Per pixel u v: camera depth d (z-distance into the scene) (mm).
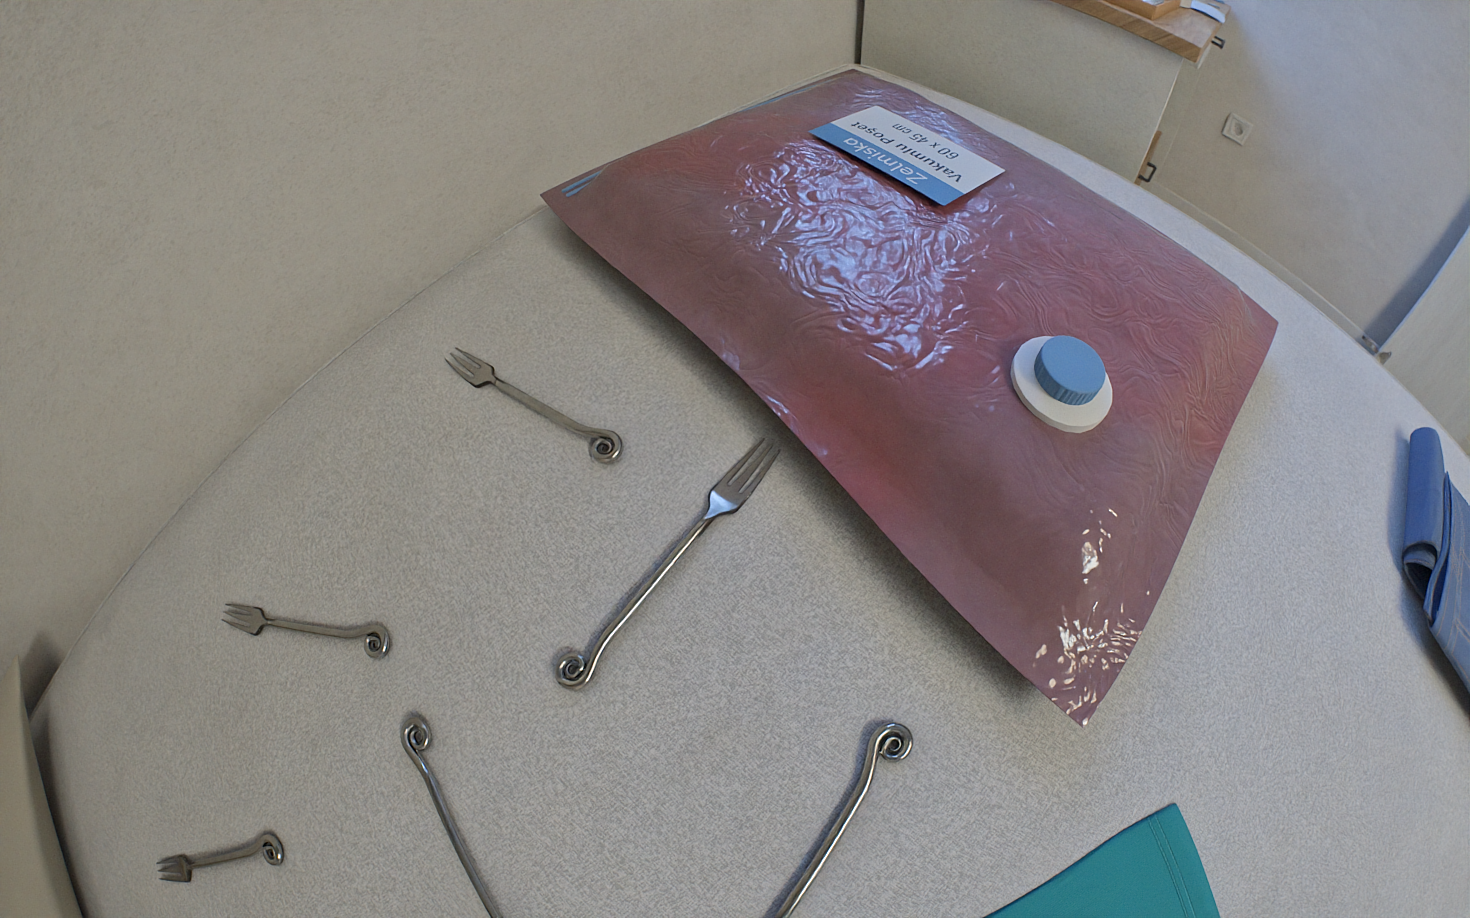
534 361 411
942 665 279
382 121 399
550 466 358
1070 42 589
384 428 377
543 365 409
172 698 221
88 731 168
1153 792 218
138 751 182
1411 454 315
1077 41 580
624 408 384
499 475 354
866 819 229
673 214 414
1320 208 1040
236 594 285
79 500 247
